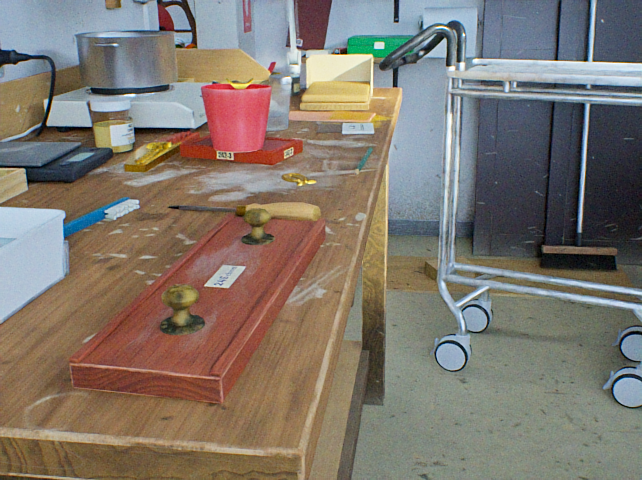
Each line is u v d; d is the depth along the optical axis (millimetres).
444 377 2298
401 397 2191
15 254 619
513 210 3247
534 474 1843
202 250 719
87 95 1436
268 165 1135
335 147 1252
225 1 2993
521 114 3160
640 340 2341
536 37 3090
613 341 2511
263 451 446
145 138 1344
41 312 636
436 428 2037
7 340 586
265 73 1966
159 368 500
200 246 722
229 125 1106
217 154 1170
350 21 3307
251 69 1968
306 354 558
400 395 2202
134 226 858
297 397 501
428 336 2564
